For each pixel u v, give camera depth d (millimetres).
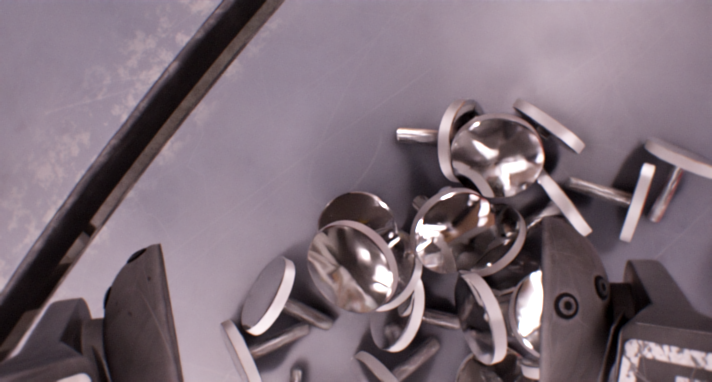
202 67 226
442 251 168
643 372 64
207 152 203
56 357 66
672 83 196
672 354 61
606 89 197
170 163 204
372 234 149
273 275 183
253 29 971
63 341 74
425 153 199
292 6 205
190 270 201
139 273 88
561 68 198
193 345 199
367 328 196
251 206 201
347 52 203
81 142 206
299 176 201
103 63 208
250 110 203
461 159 165
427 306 195
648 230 192
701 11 197
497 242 174
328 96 202
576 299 80
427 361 194
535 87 198
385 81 201
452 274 195
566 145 172
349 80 202
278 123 203
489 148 161
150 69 207
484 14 201
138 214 203
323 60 203
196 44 209
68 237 222
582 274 83
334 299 161
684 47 196
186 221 202
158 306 82
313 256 160
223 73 205
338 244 153
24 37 211
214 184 202
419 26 202
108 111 207
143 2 209
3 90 210
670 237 192
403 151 199
